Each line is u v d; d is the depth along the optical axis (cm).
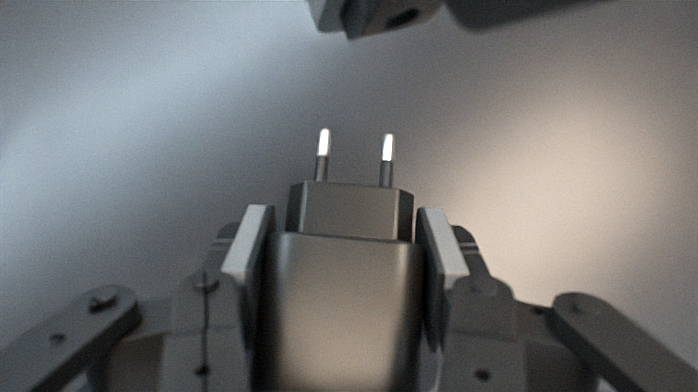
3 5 18.9
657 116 17.3
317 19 9.1
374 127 17.2
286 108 17.5
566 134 17.1
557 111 17.4
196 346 7.7
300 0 18.9
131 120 17.4
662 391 7.7
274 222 14.2
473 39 18.3
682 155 16.9
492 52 18.2
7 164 16.9
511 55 18.1
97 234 16.1
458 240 13.0
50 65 18.1
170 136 17.2
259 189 16.6
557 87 17.7
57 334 8.6
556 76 17.8
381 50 18.2
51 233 16.1
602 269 15.7
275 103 17.5
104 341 8.9
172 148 17.0
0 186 16.6
